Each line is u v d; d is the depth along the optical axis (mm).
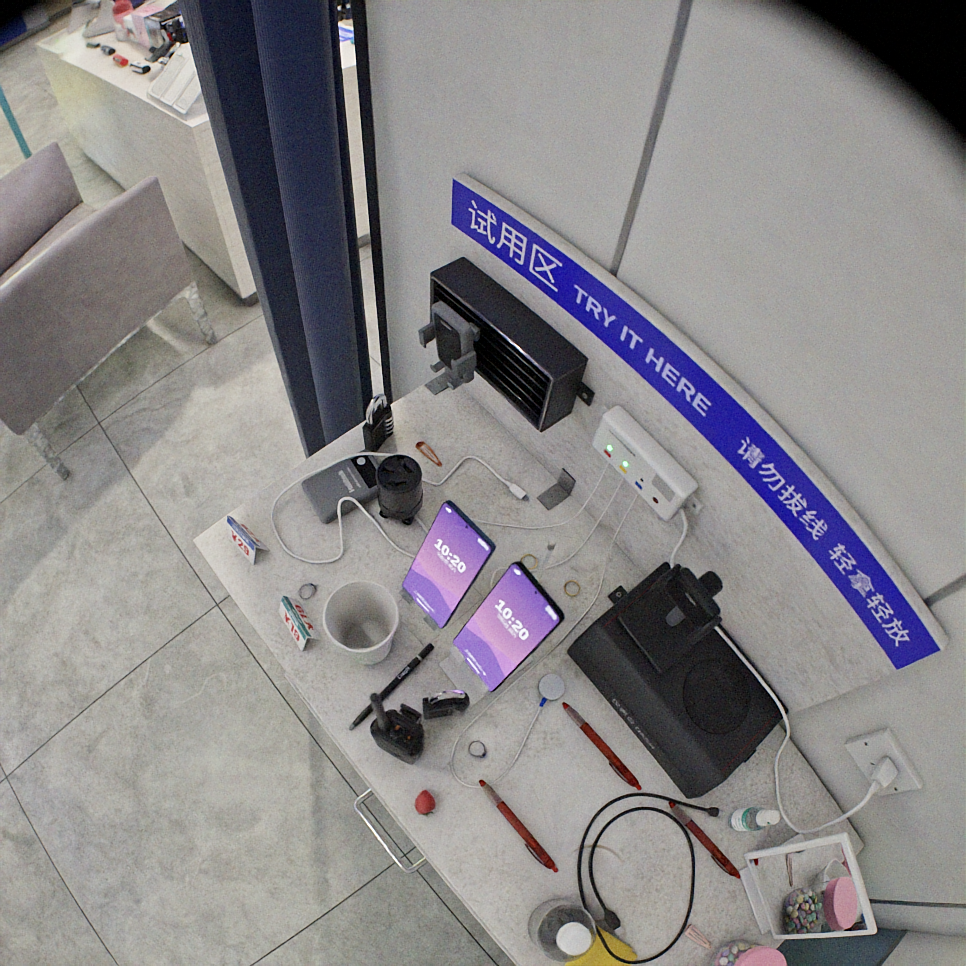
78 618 1725
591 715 787
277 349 1032
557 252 551
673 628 733
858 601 507
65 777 1602
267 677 1675
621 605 751
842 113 236
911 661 478
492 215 583
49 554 1782
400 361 1078
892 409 374
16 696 1663
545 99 424
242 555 848
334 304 898
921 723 528
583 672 801
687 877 730
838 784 730
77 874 1530
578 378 660
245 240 806
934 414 340
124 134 1691
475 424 899
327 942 1493
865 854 747
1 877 1519
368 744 781
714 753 702
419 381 1072
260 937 1495
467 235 642
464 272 669
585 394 677
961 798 511
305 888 1530
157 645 1701
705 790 711
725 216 386
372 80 559
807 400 448
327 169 660
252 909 1515
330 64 513
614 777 766
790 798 752
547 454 847
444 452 886
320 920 1508
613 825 750
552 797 761
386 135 630
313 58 496
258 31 444
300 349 1051
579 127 425
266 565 844
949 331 286
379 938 1496
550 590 831
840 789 731
